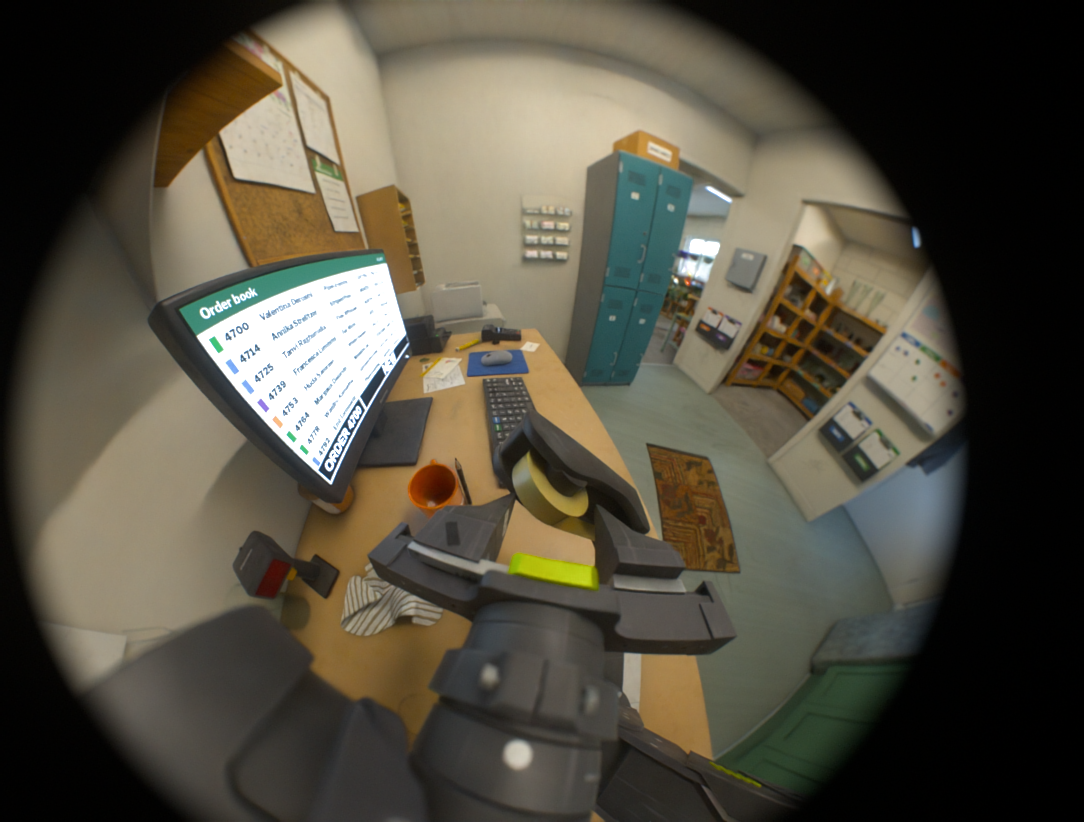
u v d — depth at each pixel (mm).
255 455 264
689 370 1864
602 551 107
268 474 290
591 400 1668
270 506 283
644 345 1420
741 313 1021
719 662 398
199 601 109
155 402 93
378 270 360
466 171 763
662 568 72
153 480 90
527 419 153
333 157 248
